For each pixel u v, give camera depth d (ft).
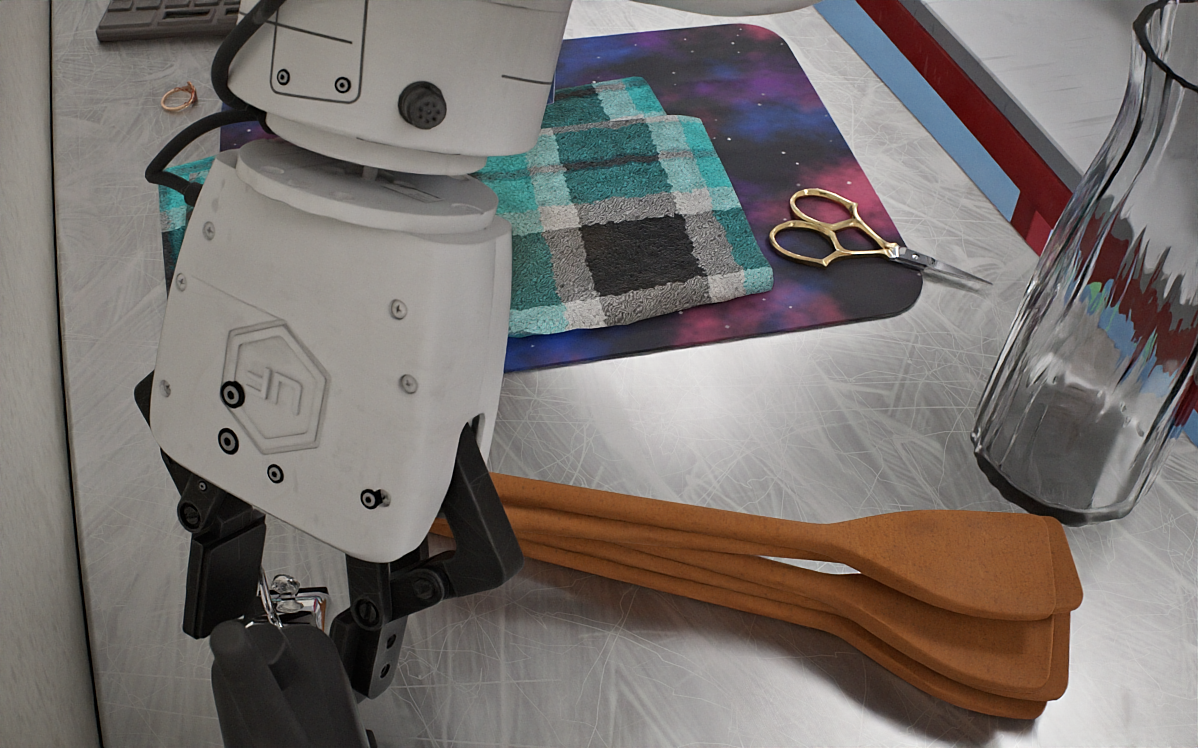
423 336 1.012
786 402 1.655
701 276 1.754
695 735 1.318
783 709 1.341
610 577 1.445
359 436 1.053
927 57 2.278
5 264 1.486
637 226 1.847
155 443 1.581
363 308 1.022
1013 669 1.269
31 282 1.629
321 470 1.078
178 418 1.144
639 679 1.366
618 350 1.706
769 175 1.981
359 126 0.937
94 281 1.792
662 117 2.039
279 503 1.109
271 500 1.112
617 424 1.623
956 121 6.585
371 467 1.057
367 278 1.015
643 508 1.348
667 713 1.337
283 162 1.057
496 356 1.112
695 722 1.329
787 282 1.808
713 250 1.812
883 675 1.372
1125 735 1.314
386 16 0.906
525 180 1.917
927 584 1.283
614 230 1.839
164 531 1.485
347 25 0.910
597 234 1.832
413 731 1.313
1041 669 1.264
